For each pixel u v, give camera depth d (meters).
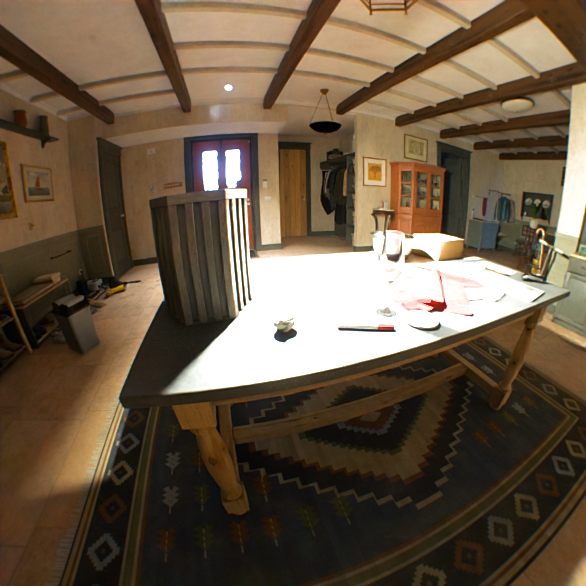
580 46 0.783
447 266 1.082
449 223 5.706
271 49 1.835
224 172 4.505
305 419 1.090
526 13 0.782
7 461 0.693
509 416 1.033
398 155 4.316
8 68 1.071
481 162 4.892
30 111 1.646
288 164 5.883
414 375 1.500
